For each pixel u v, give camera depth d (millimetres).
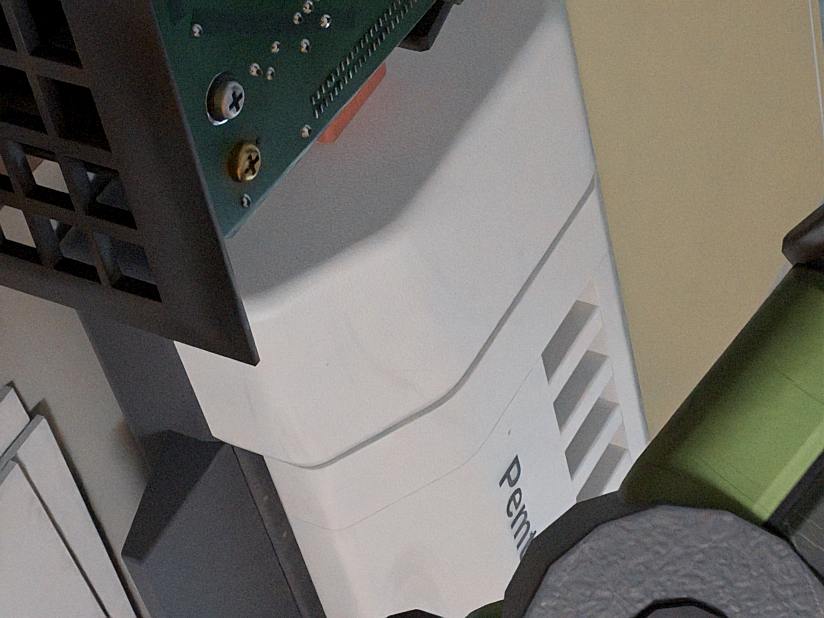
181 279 305
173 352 468
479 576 527
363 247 449
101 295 318
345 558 502
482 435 501
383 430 481
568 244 514
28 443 477
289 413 464
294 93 306
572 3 648
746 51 769
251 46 295
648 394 774
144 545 474
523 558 131
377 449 483
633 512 116
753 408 118
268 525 513
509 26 483
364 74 321
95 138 295
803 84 824
